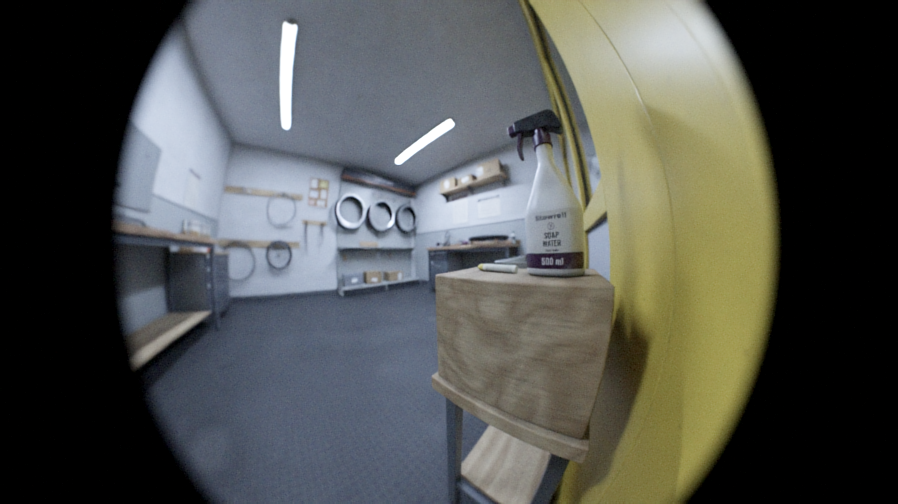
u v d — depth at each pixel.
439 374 0.269
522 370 0.168
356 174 3.144
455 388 0.236
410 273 4.433
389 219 4.015
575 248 0.172
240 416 0.270
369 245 3.356
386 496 0.243
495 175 2.690
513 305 0.185
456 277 0.250
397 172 3.798
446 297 0.262
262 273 1.871
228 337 0.709
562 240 0.182
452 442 0.261
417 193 4.644
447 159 3.332
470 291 0.230
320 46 0.843
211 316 0.680
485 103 1.832
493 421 0.175
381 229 3.832
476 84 1.545
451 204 3.723
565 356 0.135
